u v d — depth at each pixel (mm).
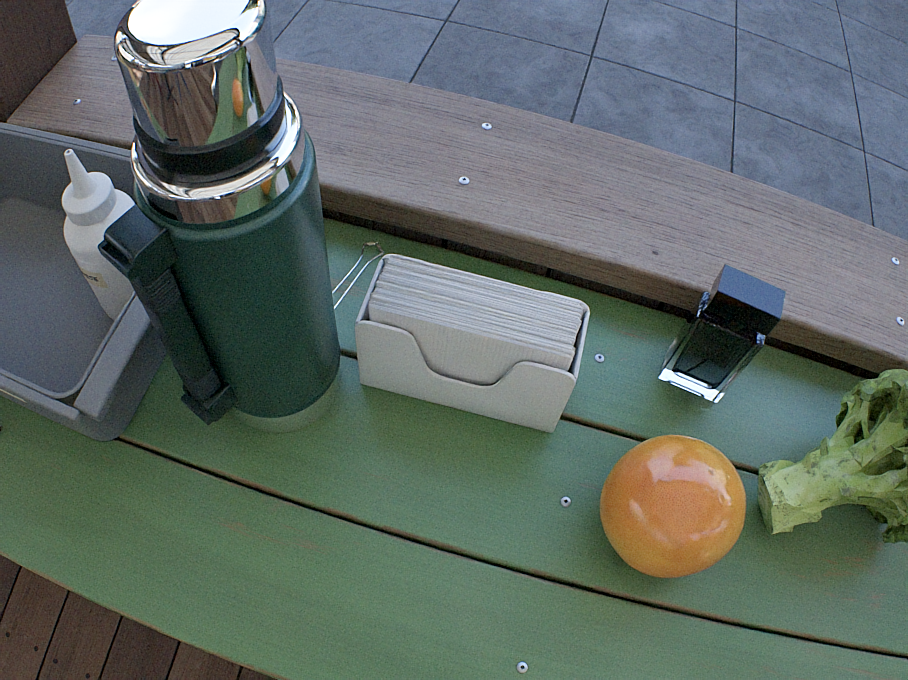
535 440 566
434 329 492
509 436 566
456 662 482
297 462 539
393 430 559
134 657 1292
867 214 2072
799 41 2510
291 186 346
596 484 554
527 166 633
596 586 517
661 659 494
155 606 476
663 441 483
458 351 510
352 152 623
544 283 636
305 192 355
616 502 474
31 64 629
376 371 549
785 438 587
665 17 2449
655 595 516
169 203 318
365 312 509
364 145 628
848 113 2319
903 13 2841
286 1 2296
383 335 499
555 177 630
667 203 630
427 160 626
